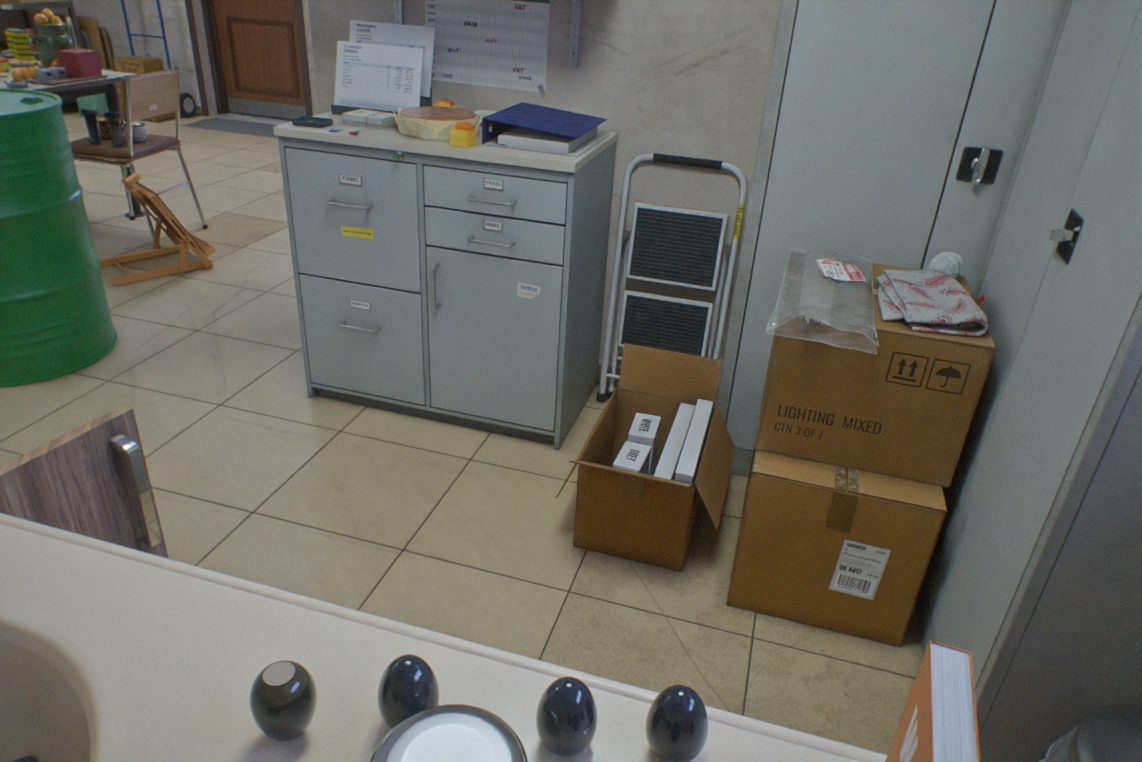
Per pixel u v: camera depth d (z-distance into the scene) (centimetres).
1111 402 115.0
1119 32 137.0
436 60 263.3
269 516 220.5
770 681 178.8
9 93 278.6
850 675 181.5
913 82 188.8
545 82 256.3
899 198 200.9
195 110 698.7
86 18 675.8
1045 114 170.8
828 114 197.1
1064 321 137.1
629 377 235.6
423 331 252.1
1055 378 136.3
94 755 58.4
